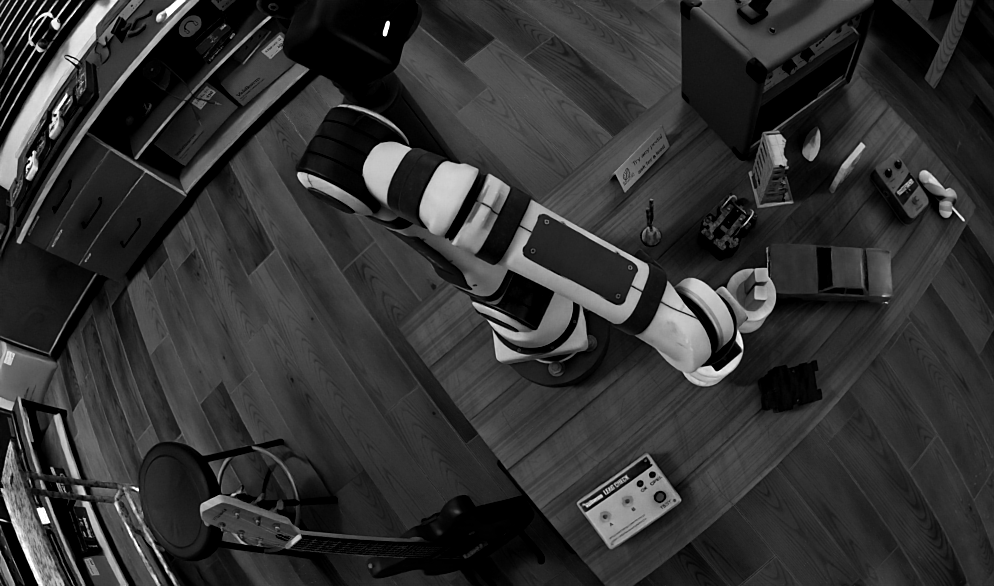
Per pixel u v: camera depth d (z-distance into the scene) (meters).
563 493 0.890
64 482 1.357
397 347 1.844
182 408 2.005
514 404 0.944
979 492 1.224
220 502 0.720
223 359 2.003
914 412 1.393
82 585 1.487
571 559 1.557
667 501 0.806
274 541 0.824
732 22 0.706
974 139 1.507
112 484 1.621
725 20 0.710
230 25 1.799
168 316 2.132
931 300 1.456
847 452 1.431
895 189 0.828
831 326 0.848
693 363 0.421
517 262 0.403
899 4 1.490
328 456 1.809
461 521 1.190
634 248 0.961
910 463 1.355
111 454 2.066
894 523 1.319
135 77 2.016
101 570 1.757
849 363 0.825
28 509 1.032
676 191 0.968
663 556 0.825
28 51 1.355
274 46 2.026
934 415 1.367
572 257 0.404
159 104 1.881
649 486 0.818
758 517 1.457
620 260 0.413
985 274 1.403
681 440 0.867
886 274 0.794
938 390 1.382
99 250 1.955
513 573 1.583
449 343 0.996
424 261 1.895
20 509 1.049
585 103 1.903
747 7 0.695
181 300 2.131
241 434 1.908
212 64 1.840
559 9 2.034
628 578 0.828
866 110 0.913
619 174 0.953
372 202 0.409
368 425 1.803
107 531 1.985
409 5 0.344
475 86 2.023
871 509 1.359
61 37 1.496
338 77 0.342
